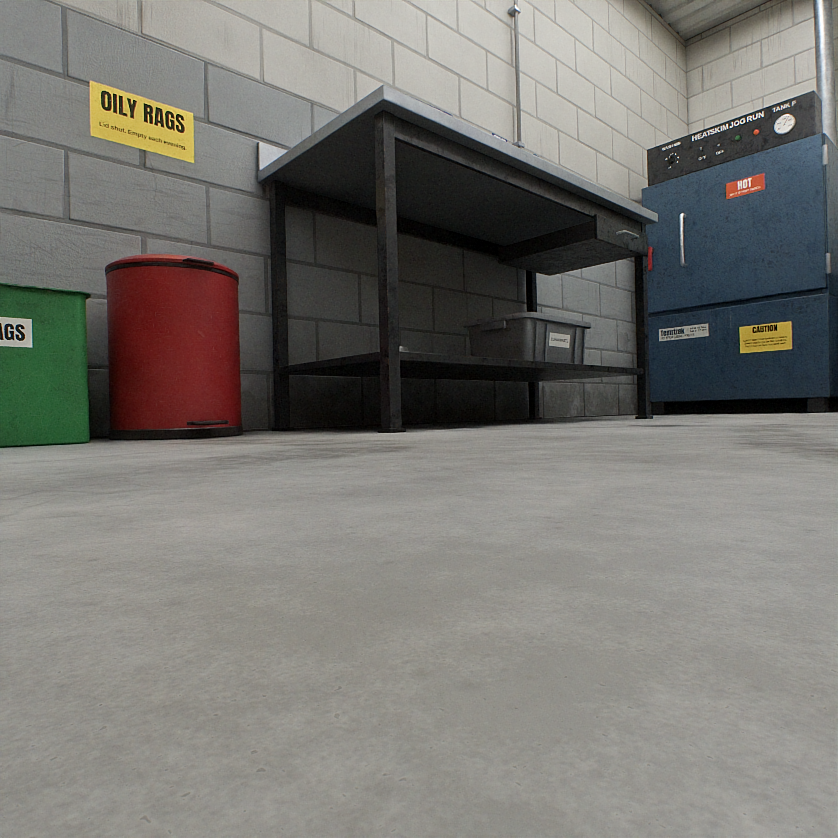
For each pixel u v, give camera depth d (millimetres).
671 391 3550
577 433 1208
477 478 449
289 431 1860
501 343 2249
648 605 152
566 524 262
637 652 123
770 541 219
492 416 2818
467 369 1966
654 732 93
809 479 394
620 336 3675
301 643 133
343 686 111
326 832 72
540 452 703
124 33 1695
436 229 2498
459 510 307
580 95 3388
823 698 101
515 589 169
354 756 88
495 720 98
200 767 86
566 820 73
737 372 3266
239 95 1942
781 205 3069
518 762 86
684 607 150
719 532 237
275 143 2035
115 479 503
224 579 187
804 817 72
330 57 2195
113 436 1445
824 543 214
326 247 2176
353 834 72
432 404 2544
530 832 71
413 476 474
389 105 1497
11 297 1184
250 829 73
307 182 1985
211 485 444
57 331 1240
